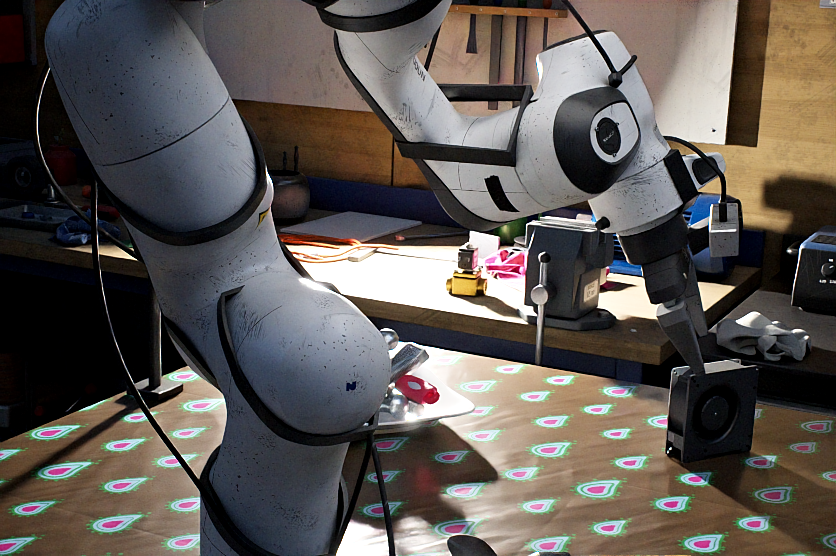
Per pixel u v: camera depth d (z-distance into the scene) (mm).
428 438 1803
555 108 1110
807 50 2783
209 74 928
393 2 984
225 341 977
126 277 2812
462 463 1717
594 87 1144
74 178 3600
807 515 1592
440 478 1664
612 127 1124
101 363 4035
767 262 2904
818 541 1519
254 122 3447
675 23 2865
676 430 1764
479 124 1174
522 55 3007
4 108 3830
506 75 3066
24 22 3705
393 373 1843
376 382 953
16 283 3788
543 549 1470
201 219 933
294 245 2934
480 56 3087
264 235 1031
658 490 1652
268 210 983
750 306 2543
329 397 932
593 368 2360
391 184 3298
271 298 975
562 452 1770
